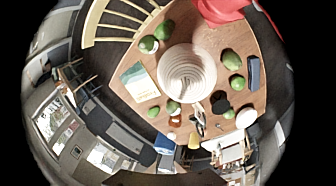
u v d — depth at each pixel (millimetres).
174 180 58
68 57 1440
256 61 140
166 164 1605
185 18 194
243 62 197
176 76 256
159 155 2579
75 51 1333
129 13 708
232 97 298
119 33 919
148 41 217
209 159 2371
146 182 55
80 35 1017
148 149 2541
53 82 1100
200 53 217
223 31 172
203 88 250
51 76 1038
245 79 208
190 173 67
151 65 343
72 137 1249
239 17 76
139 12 687
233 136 452
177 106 370
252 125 985
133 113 1923
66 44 1033
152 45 231
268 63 369
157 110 445
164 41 269
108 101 2005
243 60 193
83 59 1414
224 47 205
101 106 2150
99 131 1797
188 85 262
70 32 901
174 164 133
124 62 370
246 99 268
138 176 66
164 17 211
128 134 2277
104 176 1177
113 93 1731
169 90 300
